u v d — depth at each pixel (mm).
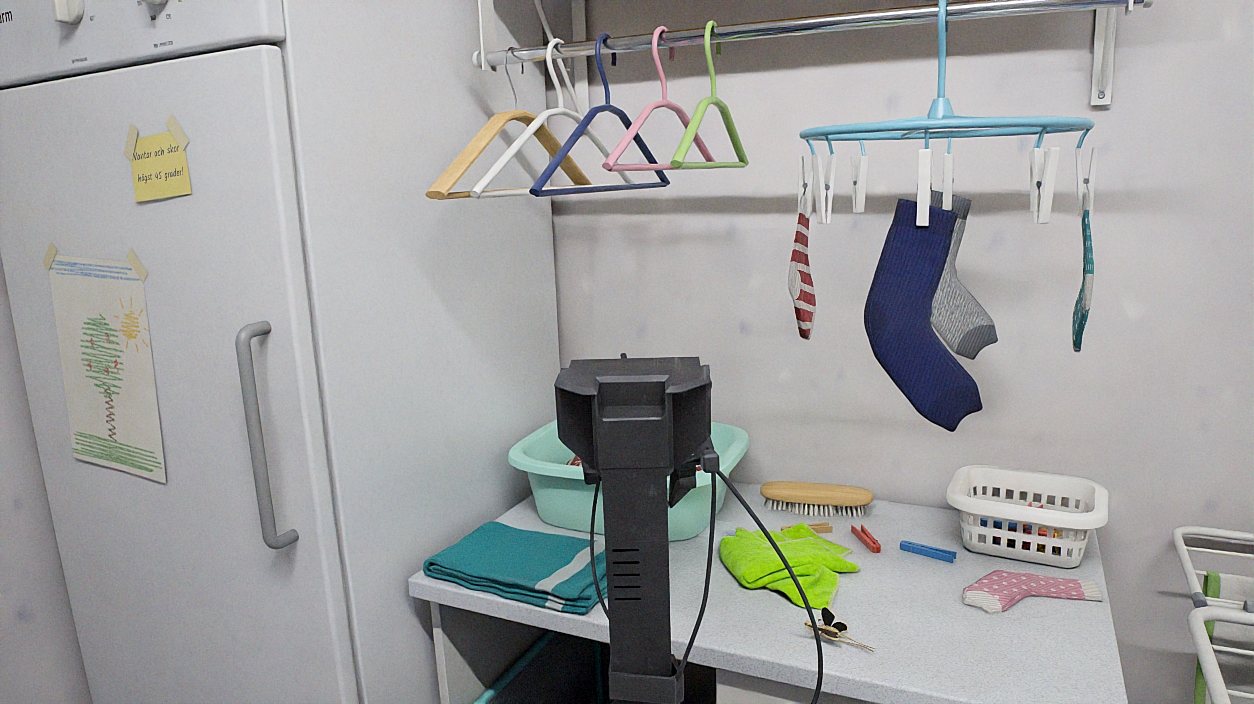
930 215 782
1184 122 1027
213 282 969
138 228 1009
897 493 1291
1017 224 1138
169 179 963
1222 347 1060
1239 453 1076
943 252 784
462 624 1188
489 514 1307
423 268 1125
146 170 979
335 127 962
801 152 1244
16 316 1172
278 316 933
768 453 1371
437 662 1160
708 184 1318
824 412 1315
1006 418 1198
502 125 1068
